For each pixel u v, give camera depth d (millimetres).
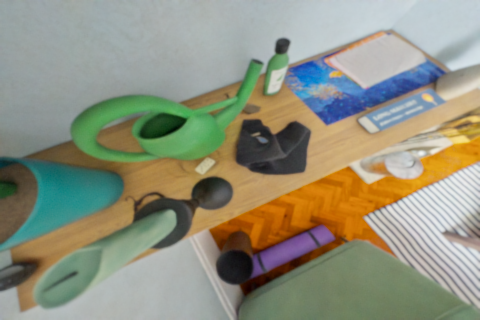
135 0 169
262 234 932
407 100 331
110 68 230
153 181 311
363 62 383
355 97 366
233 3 213
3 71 182
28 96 221
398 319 425
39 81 208
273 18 260
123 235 84
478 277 844
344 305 514
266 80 312
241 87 215
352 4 301
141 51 224
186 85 331
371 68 377
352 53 390
